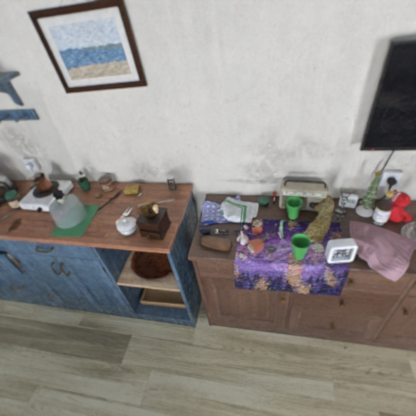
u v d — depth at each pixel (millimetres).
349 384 1597
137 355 1857
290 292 1478
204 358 1793
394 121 1155
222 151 1507
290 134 1368
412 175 1397
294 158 1455
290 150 1428
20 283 1997
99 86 1354
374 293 1350
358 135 1309
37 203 1628
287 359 1730
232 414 1561
